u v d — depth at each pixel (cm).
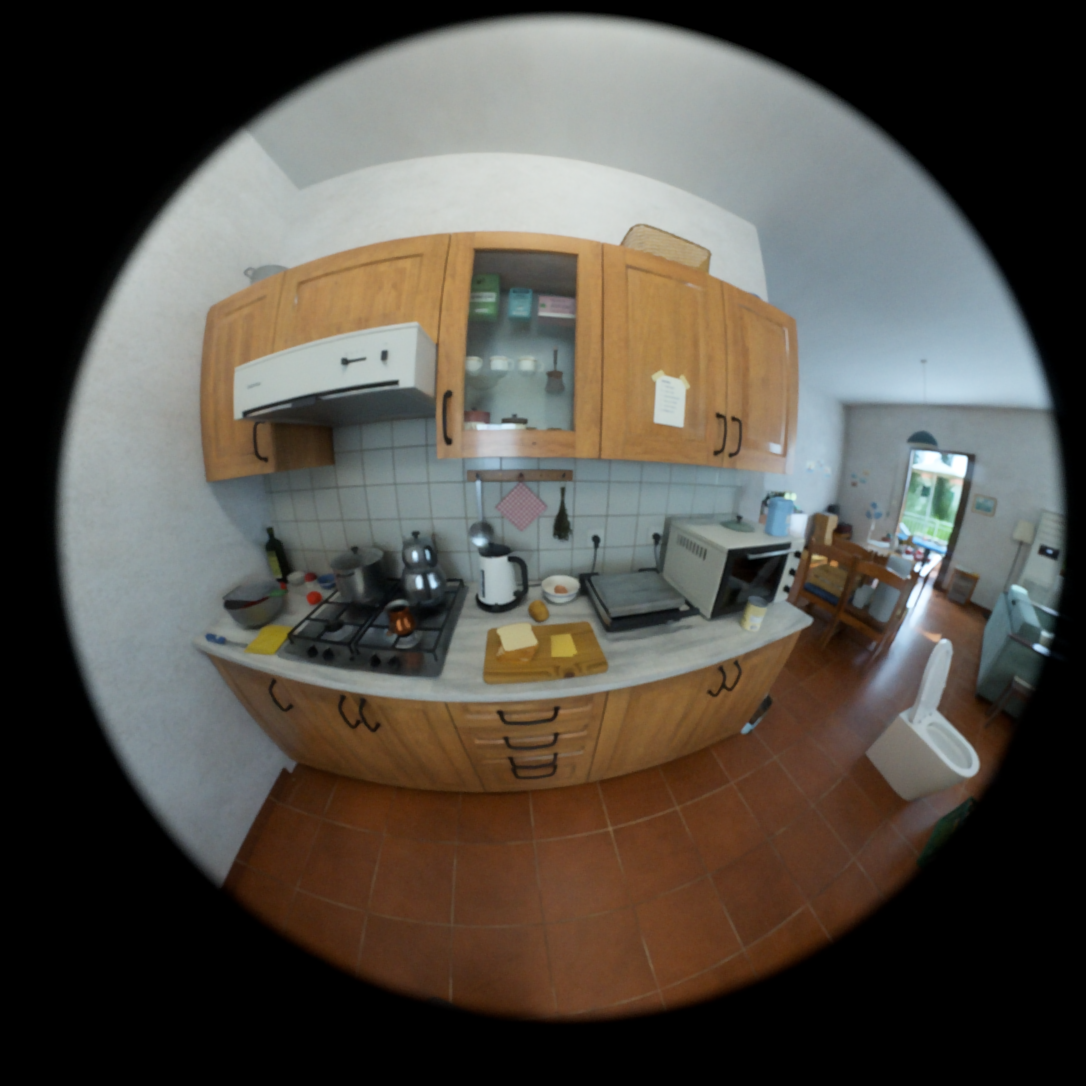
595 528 109.3
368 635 65.0
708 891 30.9
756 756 83.2
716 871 37.5
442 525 98.5
